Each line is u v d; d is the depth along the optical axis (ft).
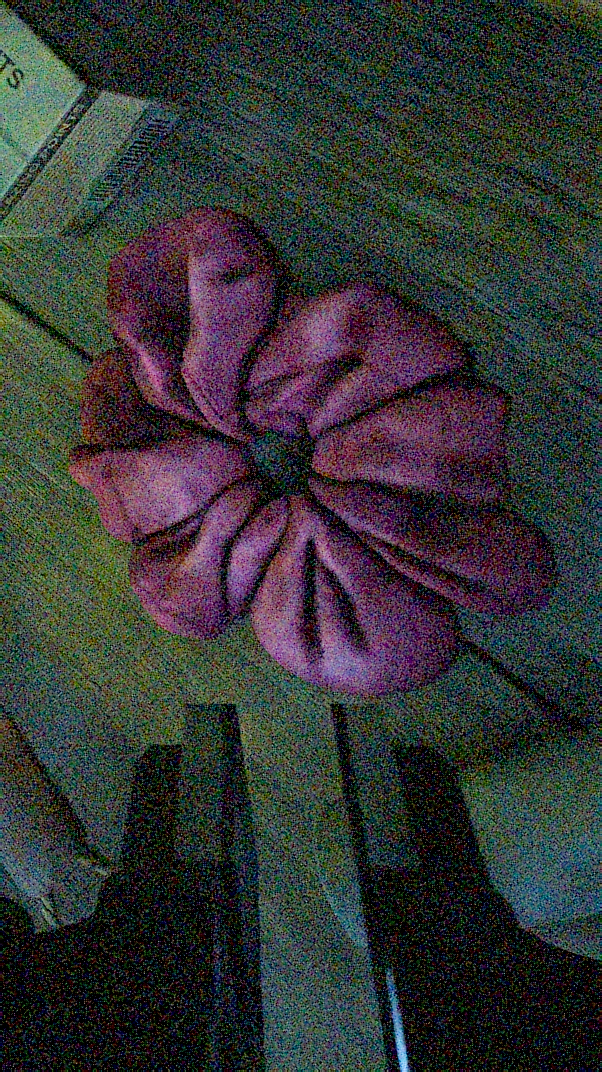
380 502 0.959
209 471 1.020
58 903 1.180
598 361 0.951
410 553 0.930
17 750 1.135
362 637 0.960
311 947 1.060
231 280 1.018
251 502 1.012
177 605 1.030
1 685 1.217
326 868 0.959
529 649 0.973
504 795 0.897
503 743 0.985
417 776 0.523
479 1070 0.339
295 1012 1.067
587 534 0.954
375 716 0.544
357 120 1.045
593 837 0.857
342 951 1.047
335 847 0.961
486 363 0.990
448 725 1.005
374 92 1.039
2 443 1.222
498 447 0.934
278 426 1.007
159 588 1.042
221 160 1.107
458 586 0.927
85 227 1.162
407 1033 0.352
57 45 0.998
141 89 1.057
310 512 0.978
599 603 0.950
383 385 0.952
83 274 1.176
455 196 1.004
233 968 0.459
